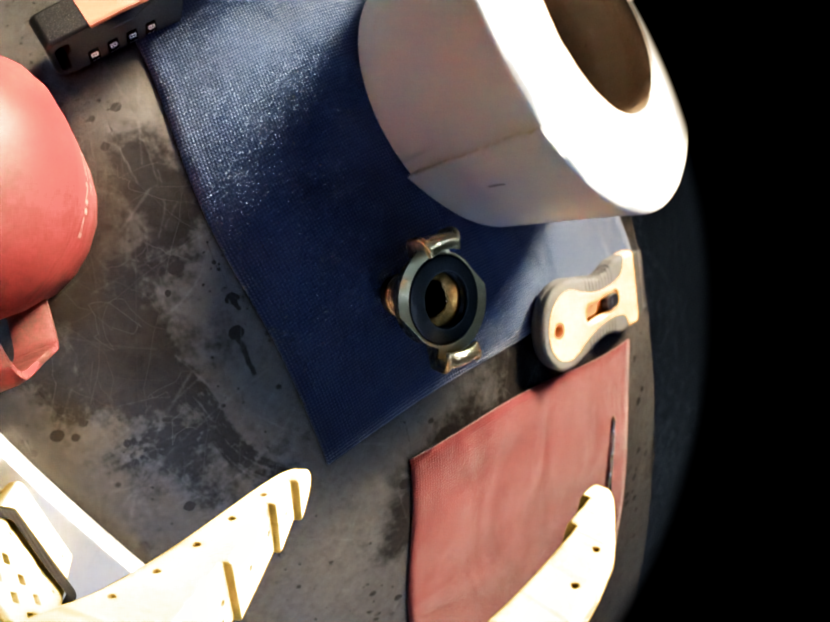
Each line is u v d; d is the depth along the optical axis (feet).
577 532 0.189
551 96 0.394
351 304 0.760
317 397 0.770
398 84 0.630
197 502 0.793
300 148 0.749
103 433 0.792
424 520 0.775
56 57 0.668
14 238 0.456
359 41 0.721
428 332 0.609
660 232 3.428
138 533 0.800
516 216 0.613
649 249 3.455
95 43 0.682
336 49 0.736
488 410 0.763
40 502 0.746
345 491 0.782
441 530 0.775
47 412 0.793
